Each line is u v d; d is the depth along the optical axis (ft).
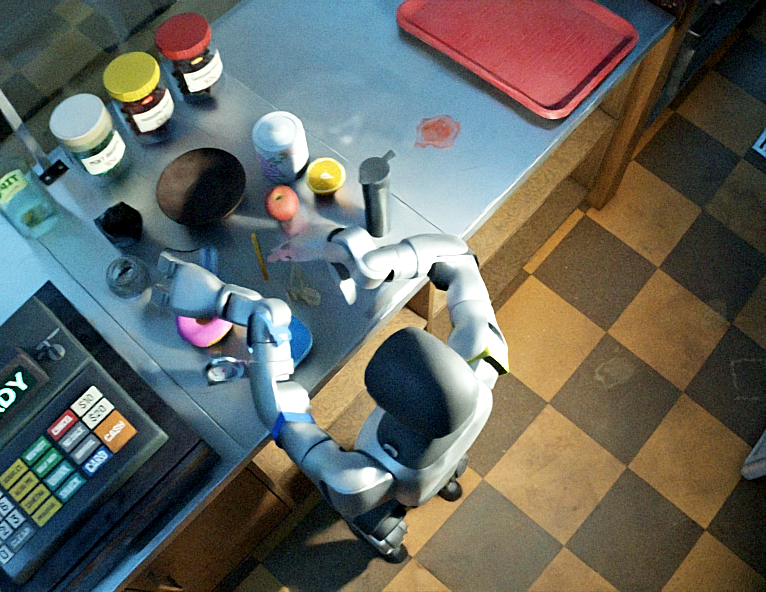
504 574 6.598
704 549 6.596
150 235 4.676
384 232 4.559
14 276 4.591
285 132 4.516
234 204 4.660
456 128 4.936
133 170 4.889
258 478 5.427
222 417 4.174
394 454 3.365
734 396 7.205
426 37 5.141
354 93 5.085
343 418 6.900
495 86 5.078
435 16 5.301
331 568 6.677
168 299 3.983
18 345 3.746
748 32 9.238
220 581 6.280
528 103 4.893
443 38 5.207
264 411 3.713
